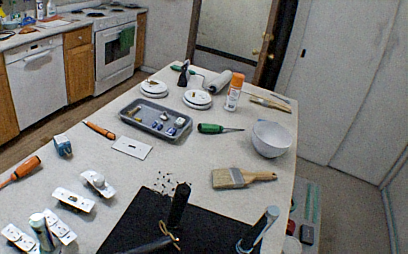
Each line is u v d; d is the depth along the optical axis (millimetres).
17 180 617
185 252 465
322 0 1394
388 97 1314
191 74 1238
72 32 2144
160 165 702
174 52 3109
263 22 3603
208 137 822
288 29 2156
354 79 1452
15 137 2104
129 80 3234
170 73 1268
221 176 644
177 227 515
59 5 2622
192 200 594
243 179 630
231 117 935
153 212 558
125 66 3017
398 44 1124
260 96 1098
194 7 2672
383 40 1182
